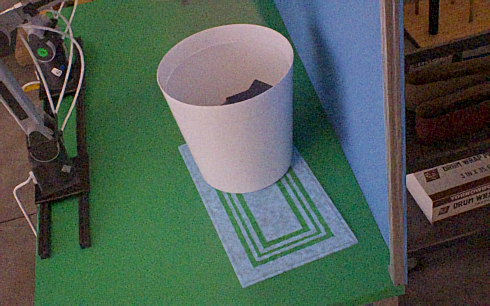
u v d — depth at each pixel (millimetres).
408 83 2105
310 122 1709
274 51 1540
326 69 1569
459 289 2253
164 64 1510
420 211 2350
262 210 1518
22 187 2961
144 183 1647
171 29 2125
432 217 2276
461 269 2307
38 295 1452
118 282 1442
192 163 1664
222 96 1657
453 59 2318
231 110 1364
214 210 1541
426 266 2338
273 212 1508
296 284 1366
